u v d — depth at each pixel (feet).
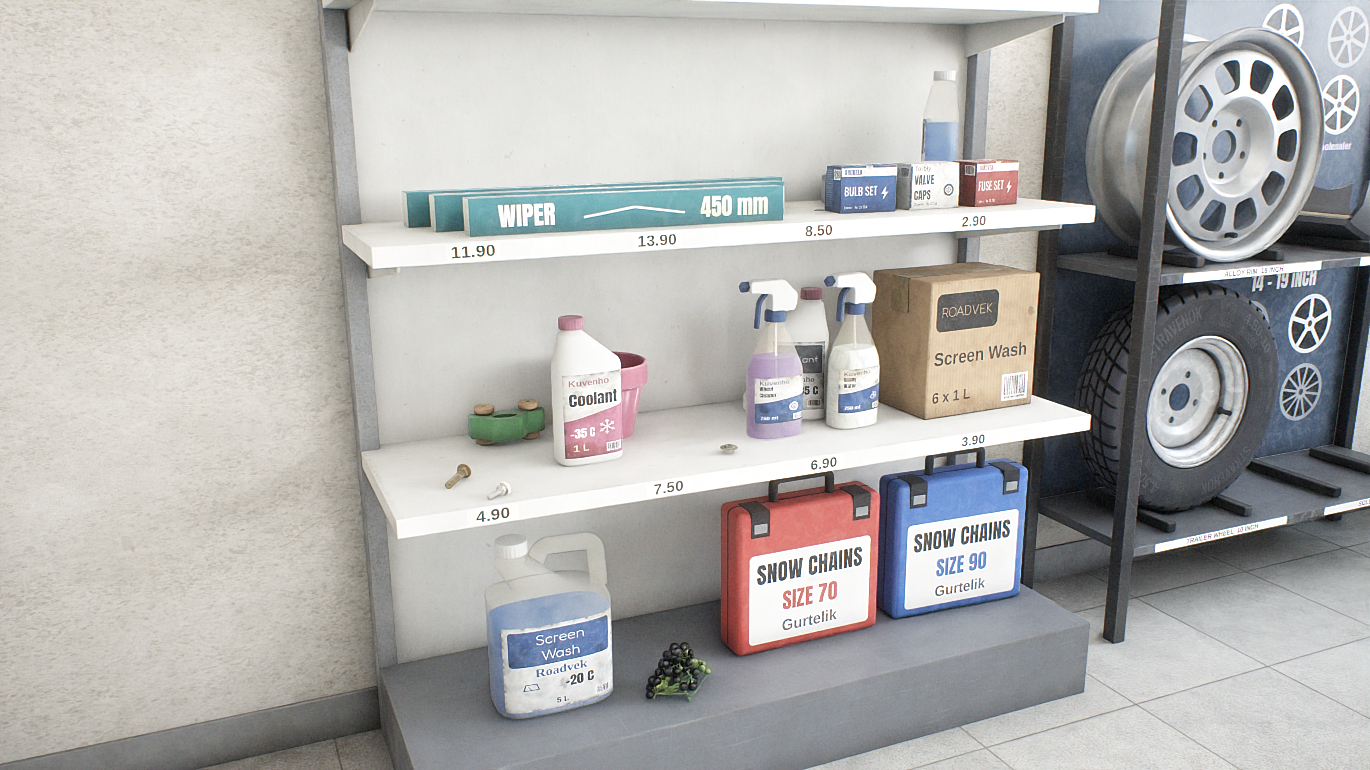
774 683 5.878
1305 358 8.830
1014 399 6.496
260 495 5.789
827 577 6.256
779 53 6.323
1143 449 7.336
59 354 5.264
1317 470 8.558
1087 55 7.294
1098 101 7.131
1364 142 8.542
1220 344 7.460
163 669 5.790
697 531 6.822
